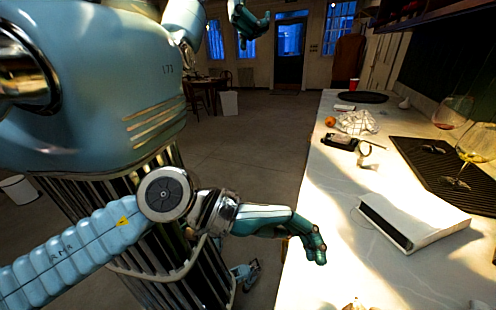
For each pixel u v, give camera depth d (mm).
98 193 369
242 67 6210
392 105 1205
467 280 315
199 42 541
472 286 307
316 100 4776
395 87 1512
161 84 365
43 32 200
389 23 1093
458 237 384
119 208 198
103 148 282
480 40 723
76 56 223
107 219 195
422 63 1147
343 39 3138
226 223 206
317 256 229
